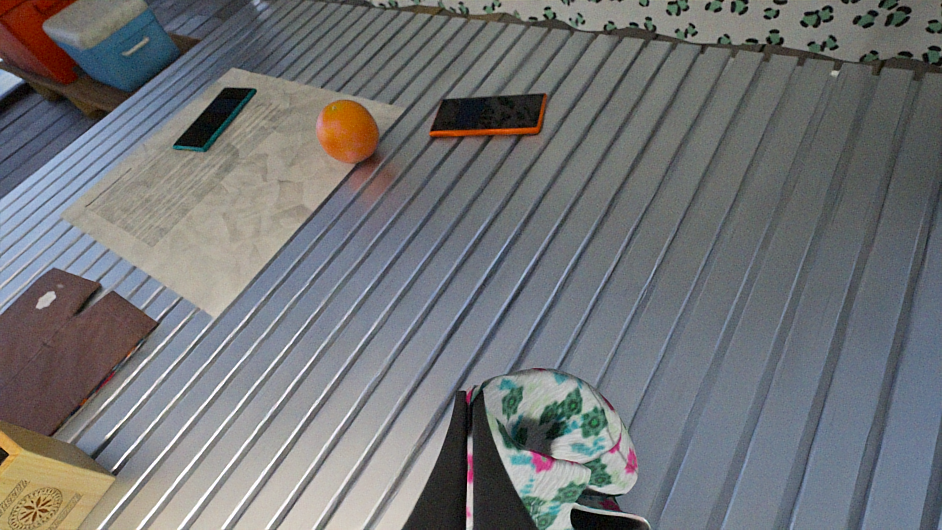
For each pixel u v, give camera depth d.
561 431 0.244
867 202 0.484
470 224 0.586
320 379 0.514
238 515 0.460
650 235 0.520
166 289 0.644
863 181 0.498
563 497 0.213
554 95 0.684
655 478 0.391
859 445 0.372
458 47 0.809
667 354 0.457
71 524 0.475
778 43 0.636
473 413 0.164
